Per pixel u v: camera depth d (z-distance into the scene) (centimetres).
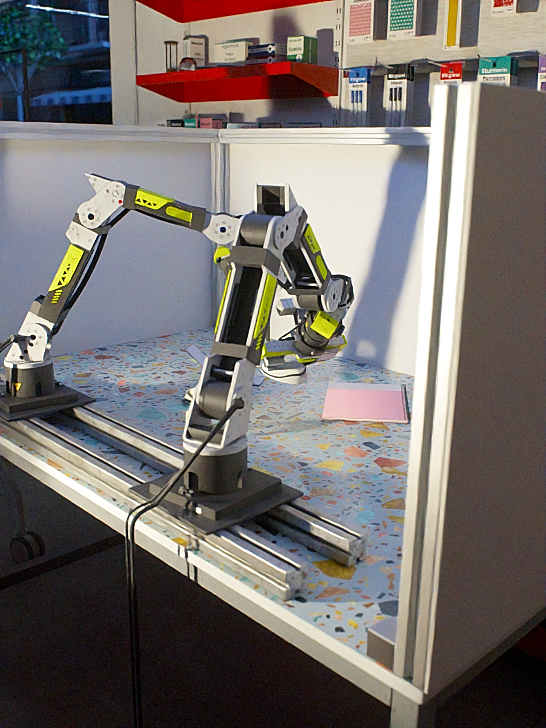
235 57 273.1
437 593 75.0
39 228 192.4
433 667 77.7
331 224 201.2
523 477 83.0
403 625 79.0
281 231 114.2
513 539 84.6
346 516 116.7
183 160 218.6
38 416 157.4
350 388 177.5
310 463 136.3
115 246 209.0
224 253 147.4
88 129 191.7
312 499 122.2
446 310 68.3
